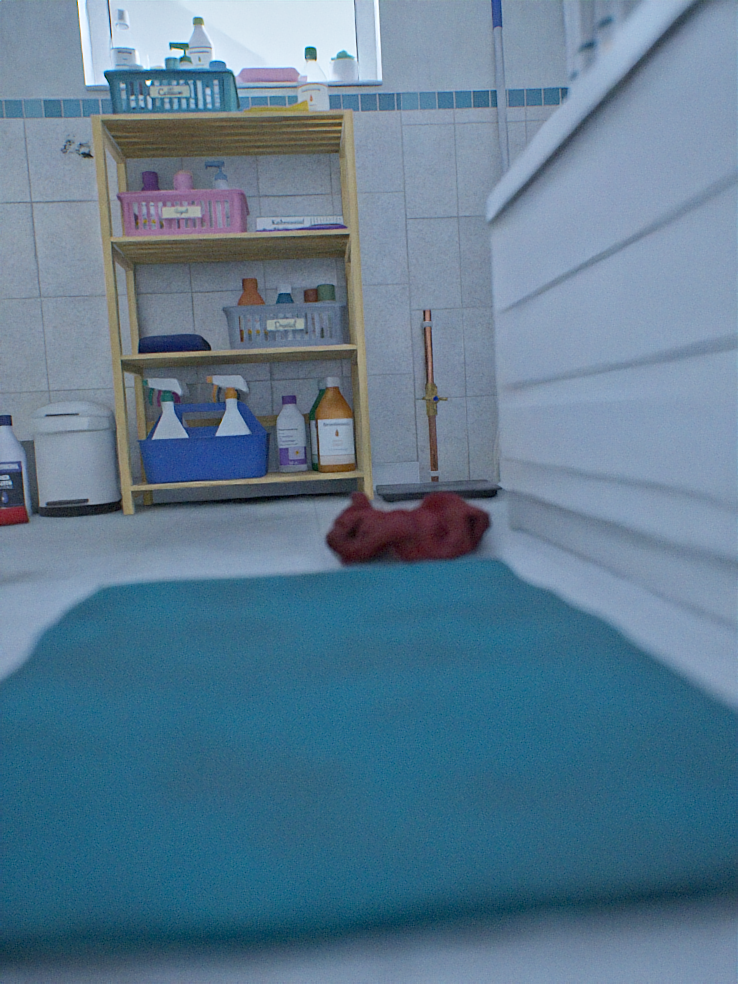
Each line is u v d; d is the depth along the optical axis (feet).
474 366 7.982
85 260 7.640
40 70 7.520
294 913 1.042
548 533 4.201
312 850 1.197
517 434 4.306
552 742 1.573
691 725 1.580
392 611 2.728
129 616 2.804
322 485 7.923
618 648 2.108
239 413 7.126
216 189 6.798
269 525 5.546
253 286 7.386
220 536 5.110
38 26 7.494
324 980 0.984
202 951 1.018
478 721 1.701
